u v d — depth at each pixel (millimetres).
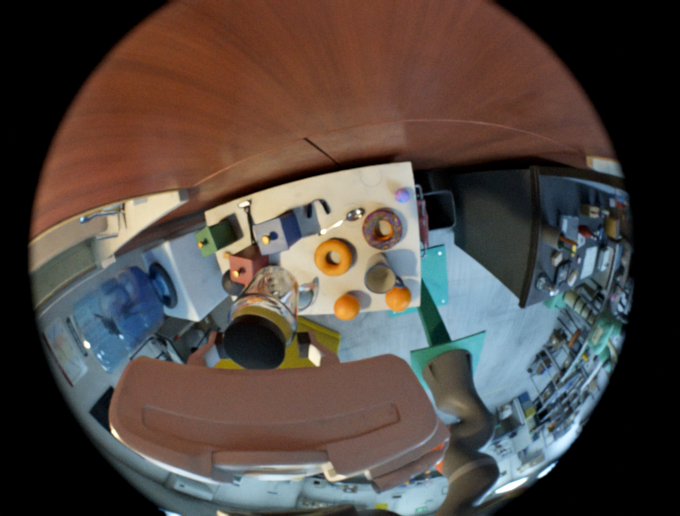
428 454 54
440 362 583
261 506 1178
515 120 116
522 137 167
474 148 335
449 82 86
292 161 344
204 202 516
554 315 1122
